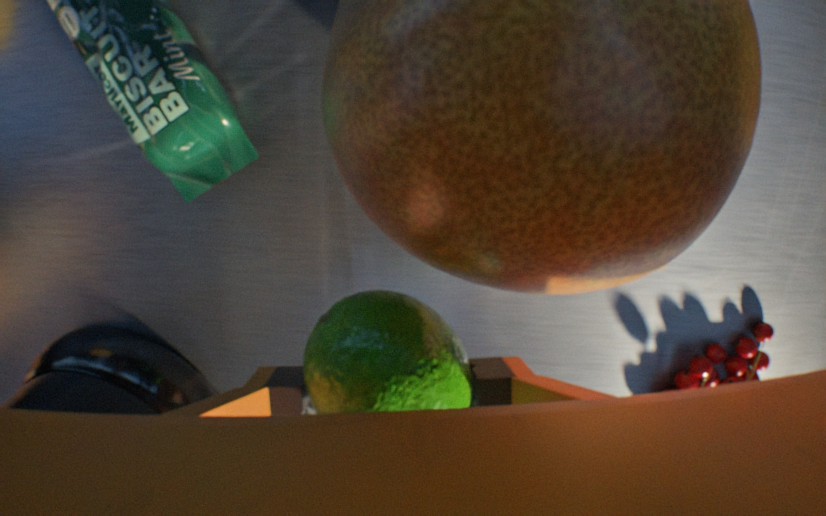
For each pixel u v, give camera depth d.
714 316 0.157
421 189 0.065
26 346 0.194
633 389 0.173
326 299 0.168
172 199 0.157
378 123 0.062
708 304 0.156
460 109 0.054
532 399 0.095
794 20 0.116
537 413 0.063
